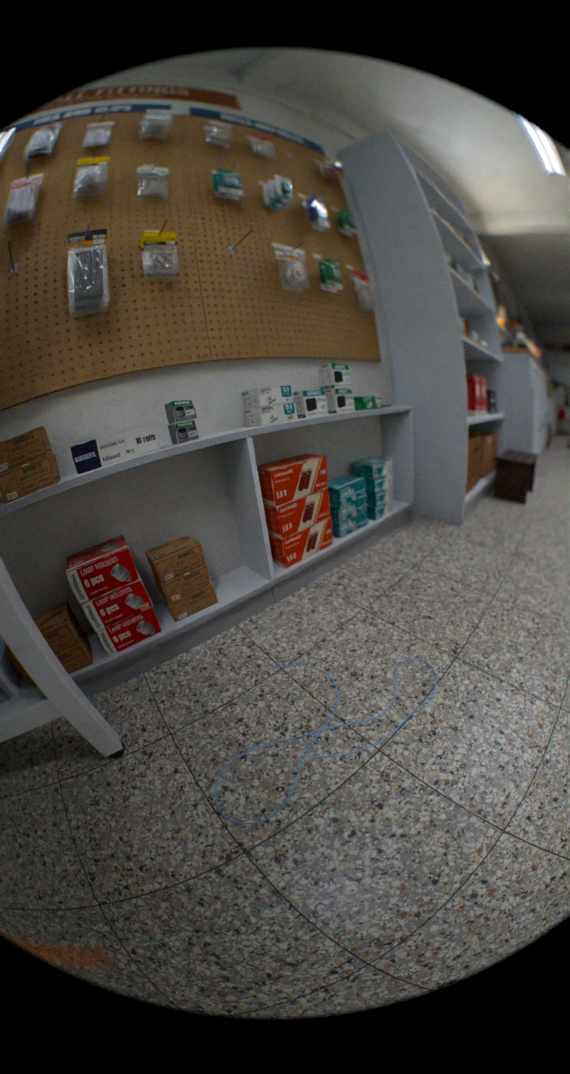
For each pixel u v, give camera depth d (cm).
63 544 61.2
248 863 26.0
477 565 87.1
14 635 30.6
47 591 60.5
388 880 19.5
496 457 127.4
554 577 69.3
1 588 28.7
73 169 21.4
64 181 22.9
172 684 64.4
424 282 81.5
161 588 68.7
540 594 65.4
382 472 106.2
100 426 60.0
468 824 23.7
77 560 57.6
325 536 95.4
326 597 88.6
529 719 35.9
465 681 50.5
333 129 49.9
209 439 62.5
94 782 38.5
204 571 73.5
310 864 25.1
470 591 76.5
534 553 84.1
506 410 140.8
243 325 70.9
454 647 59.9
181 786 40.0
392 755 40.8
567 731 28.5
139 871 22.6
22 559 55.2
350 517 101.6
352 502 100.3
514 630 57.9
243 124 34.0
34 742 44.6
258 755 45.8
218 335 67.9
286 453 94.0
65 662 54.8
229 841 29.9
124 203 37.7
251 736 49.9
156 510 74.0
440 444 110.7
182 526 79.6
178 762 44.9
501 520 112.5
